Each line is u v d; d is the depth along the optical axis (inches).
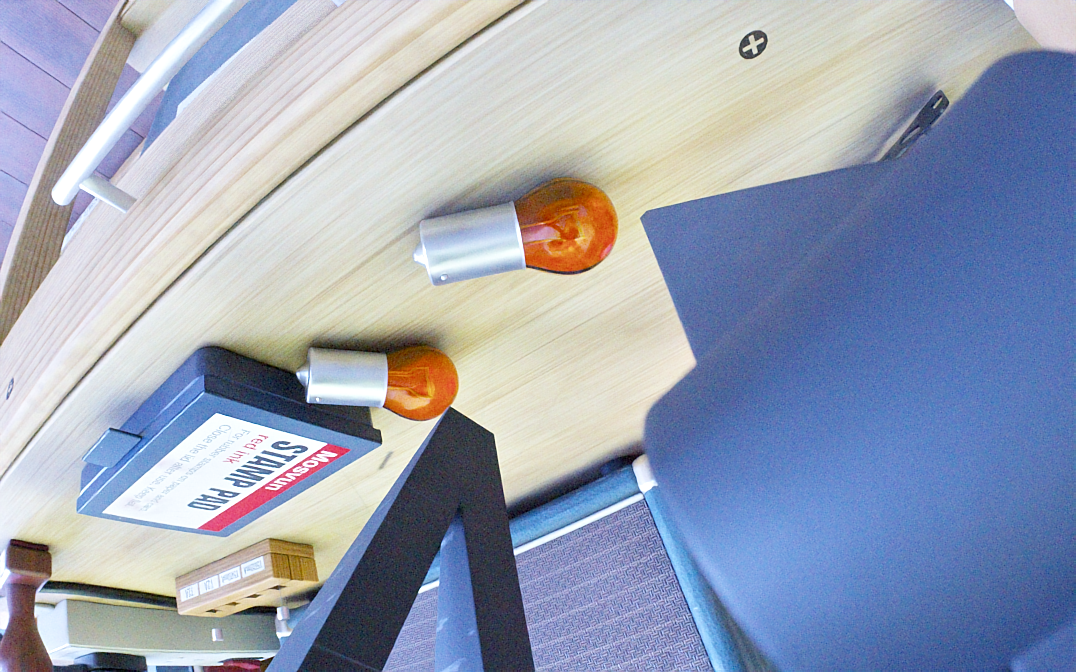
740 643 10.04
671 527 11.09
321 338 6.22
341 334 6.28
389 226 5.23
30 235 15.01
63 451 6.22
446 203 5.23
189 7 24.34
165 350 5.48
